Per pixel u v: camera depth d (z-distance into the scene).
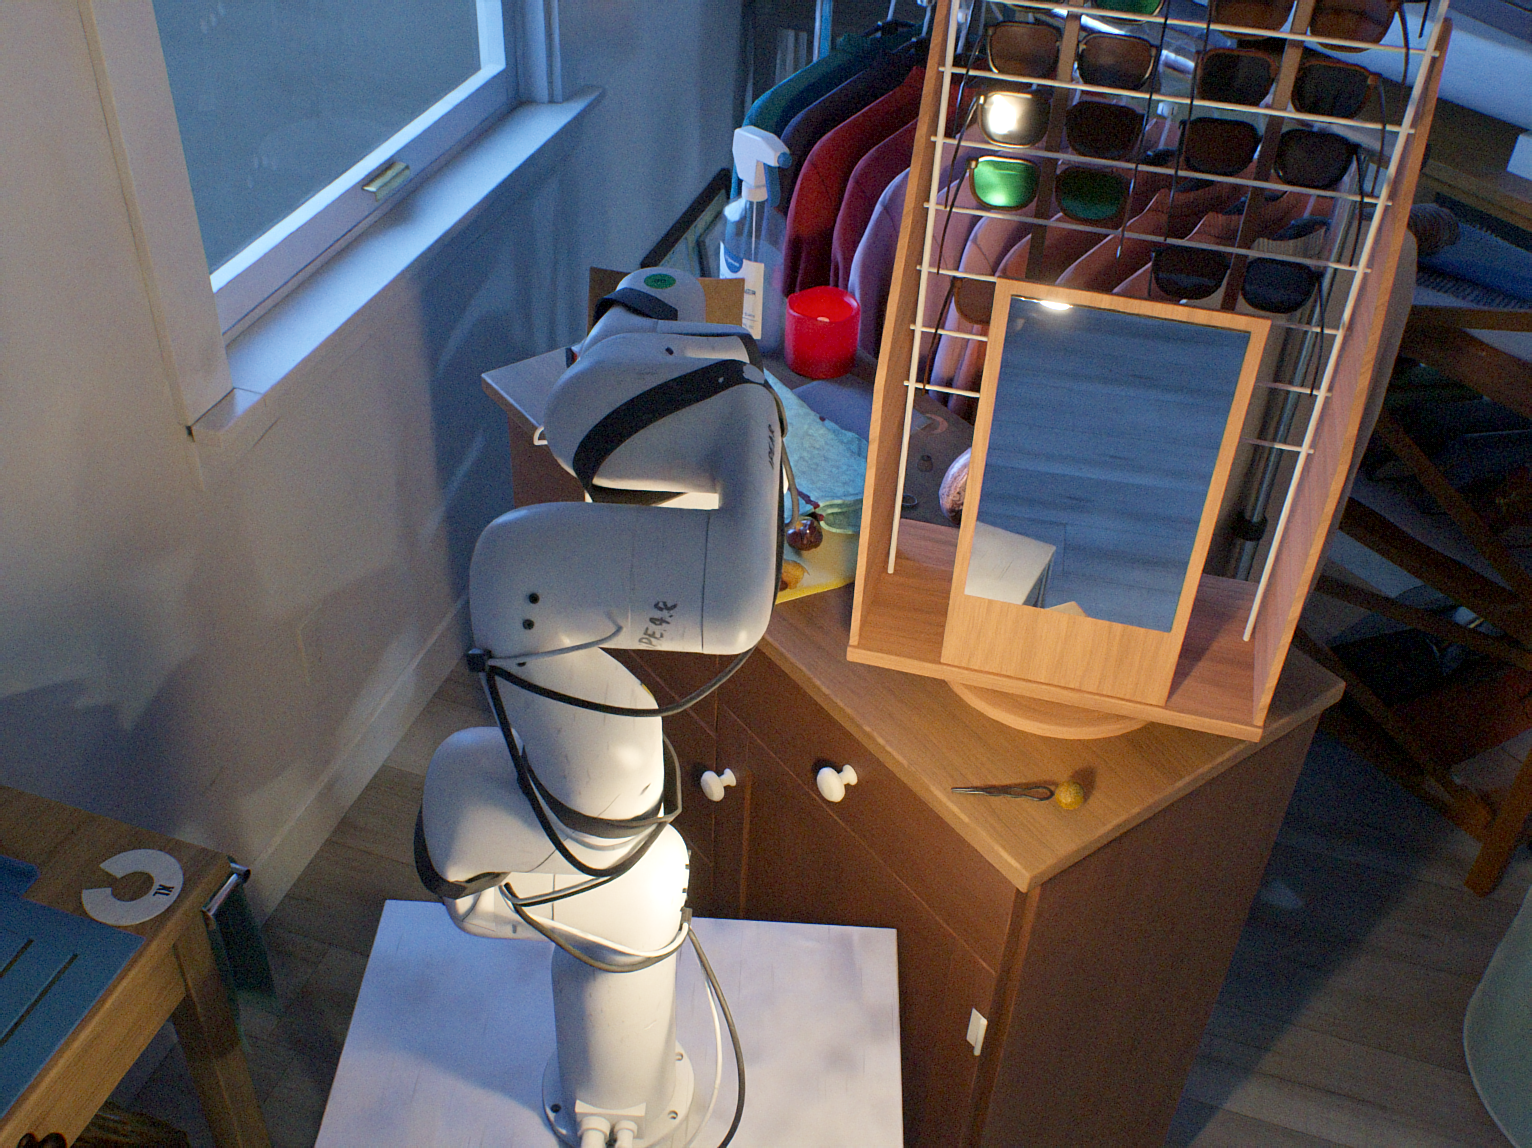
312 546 2.282
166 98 1.718
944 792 1.341
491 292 2.656
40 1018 1.279
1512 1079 2.123
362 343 2.248
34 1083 1.237
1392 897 2.505
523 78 2.673
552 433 0.951
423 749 2.676
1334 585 2.544
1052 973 1.454
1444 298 2.299
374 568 2.483
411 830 2.534
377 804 2.575
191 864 1.414
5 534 1.662
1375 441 2.460
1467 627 2.374
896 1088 1.304
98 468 1.782
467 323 2.596
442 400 2.574
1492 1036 2.172
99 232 1.692
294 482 2.193
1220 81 1.225
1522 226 2.057
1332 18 1.177
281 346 2.050
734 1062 1.318
